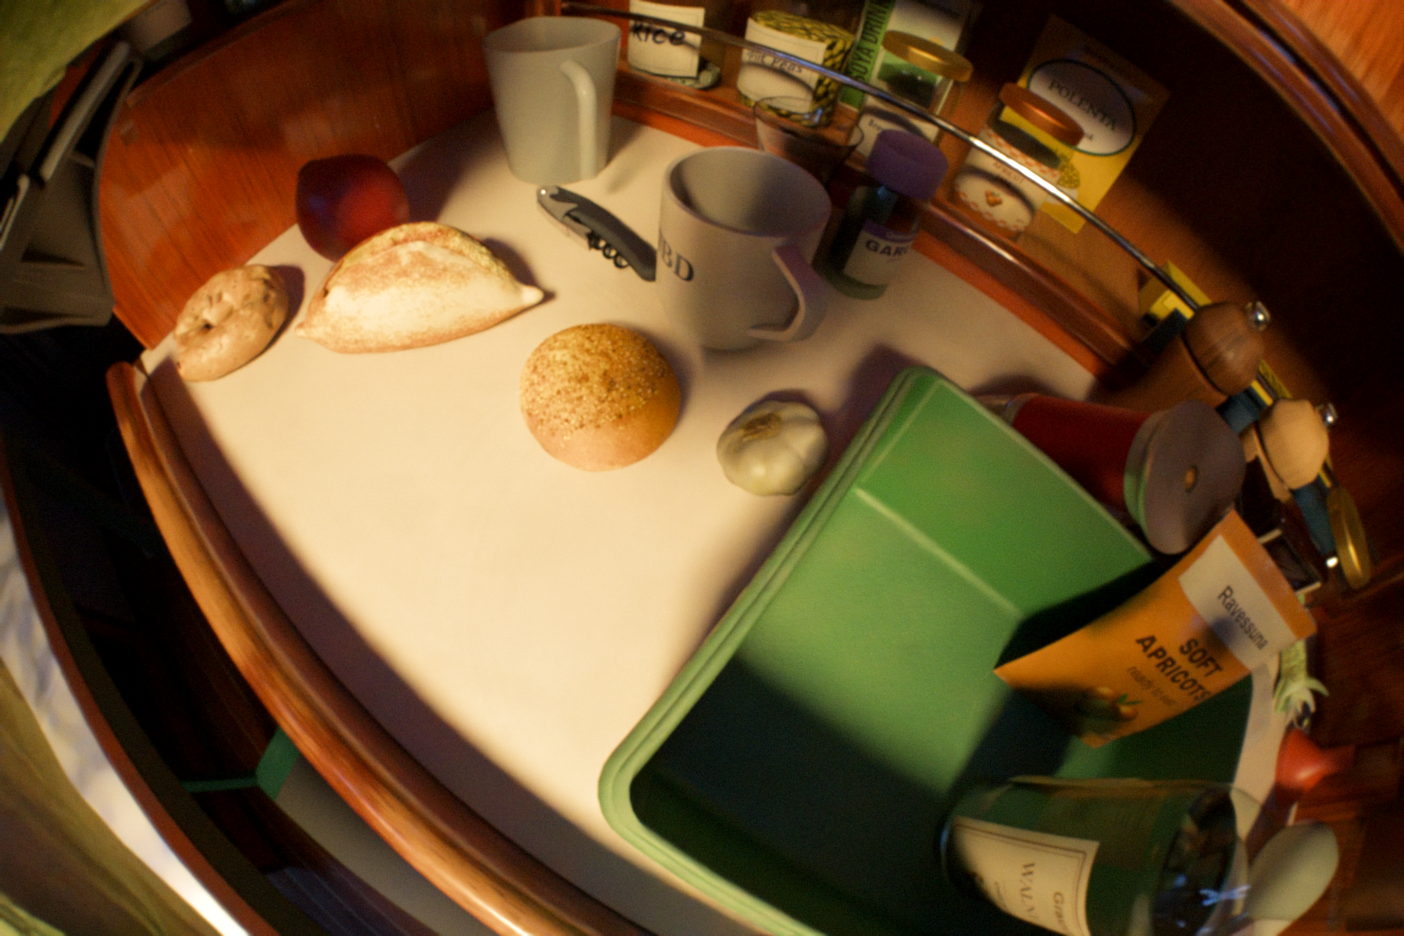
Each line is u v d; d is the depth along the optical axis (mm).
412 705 173
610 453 210
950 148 409
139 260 194
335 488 211
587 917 128
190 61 121
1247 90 172
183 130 171
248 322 220
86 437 1076
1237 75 170
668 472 230
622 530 216
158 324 232
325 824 593
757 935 142
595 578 206
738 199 249
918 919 141
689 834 111
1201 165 267
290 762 705
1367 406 202
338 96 256
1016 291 296
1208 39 161
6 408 613
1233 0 63
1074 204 232
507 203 312
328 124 266
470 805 159
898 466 203
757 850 146
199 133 183
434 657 184
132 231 178
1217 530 104
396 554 201
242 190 239
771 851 154
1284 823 132
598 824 161
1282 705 175
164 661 820
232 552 178
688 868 92
